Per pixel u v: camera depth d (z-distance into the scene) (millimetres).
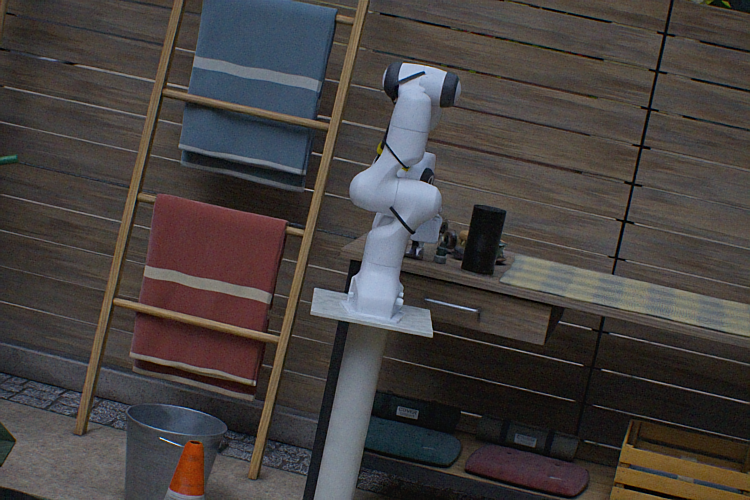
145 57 6720
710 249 6434
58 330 6910
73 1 6744
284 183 6463
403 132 5383
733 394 6480
